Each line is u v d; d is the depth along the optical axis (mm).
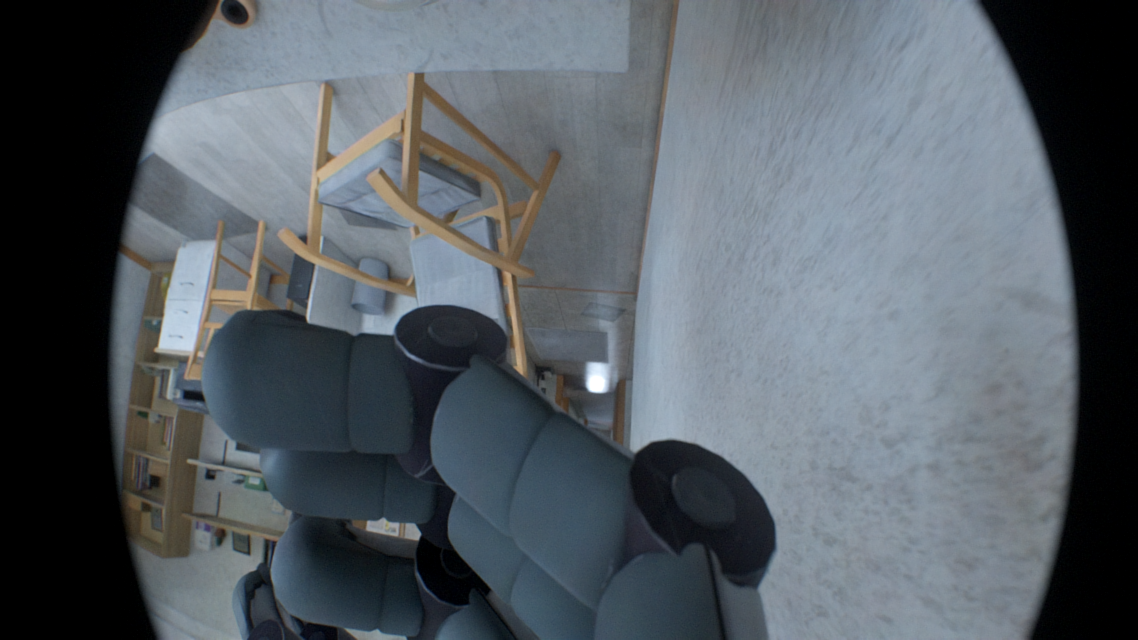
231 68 277
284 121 1777
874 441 213
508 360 1700
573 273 3055
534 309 3781
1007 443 128
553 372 5932
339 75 292
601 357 5039
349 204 1618
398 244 2846
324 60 279
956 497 151
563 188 2166
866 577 210
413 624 65
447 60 281
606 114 1696
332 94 1610
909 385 186
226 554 3073
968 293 150
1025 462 119
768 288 388
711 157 671
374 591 62
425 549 68
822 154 283
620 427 5942
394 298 3368
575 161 1972
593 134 1804
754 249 434
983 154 139
